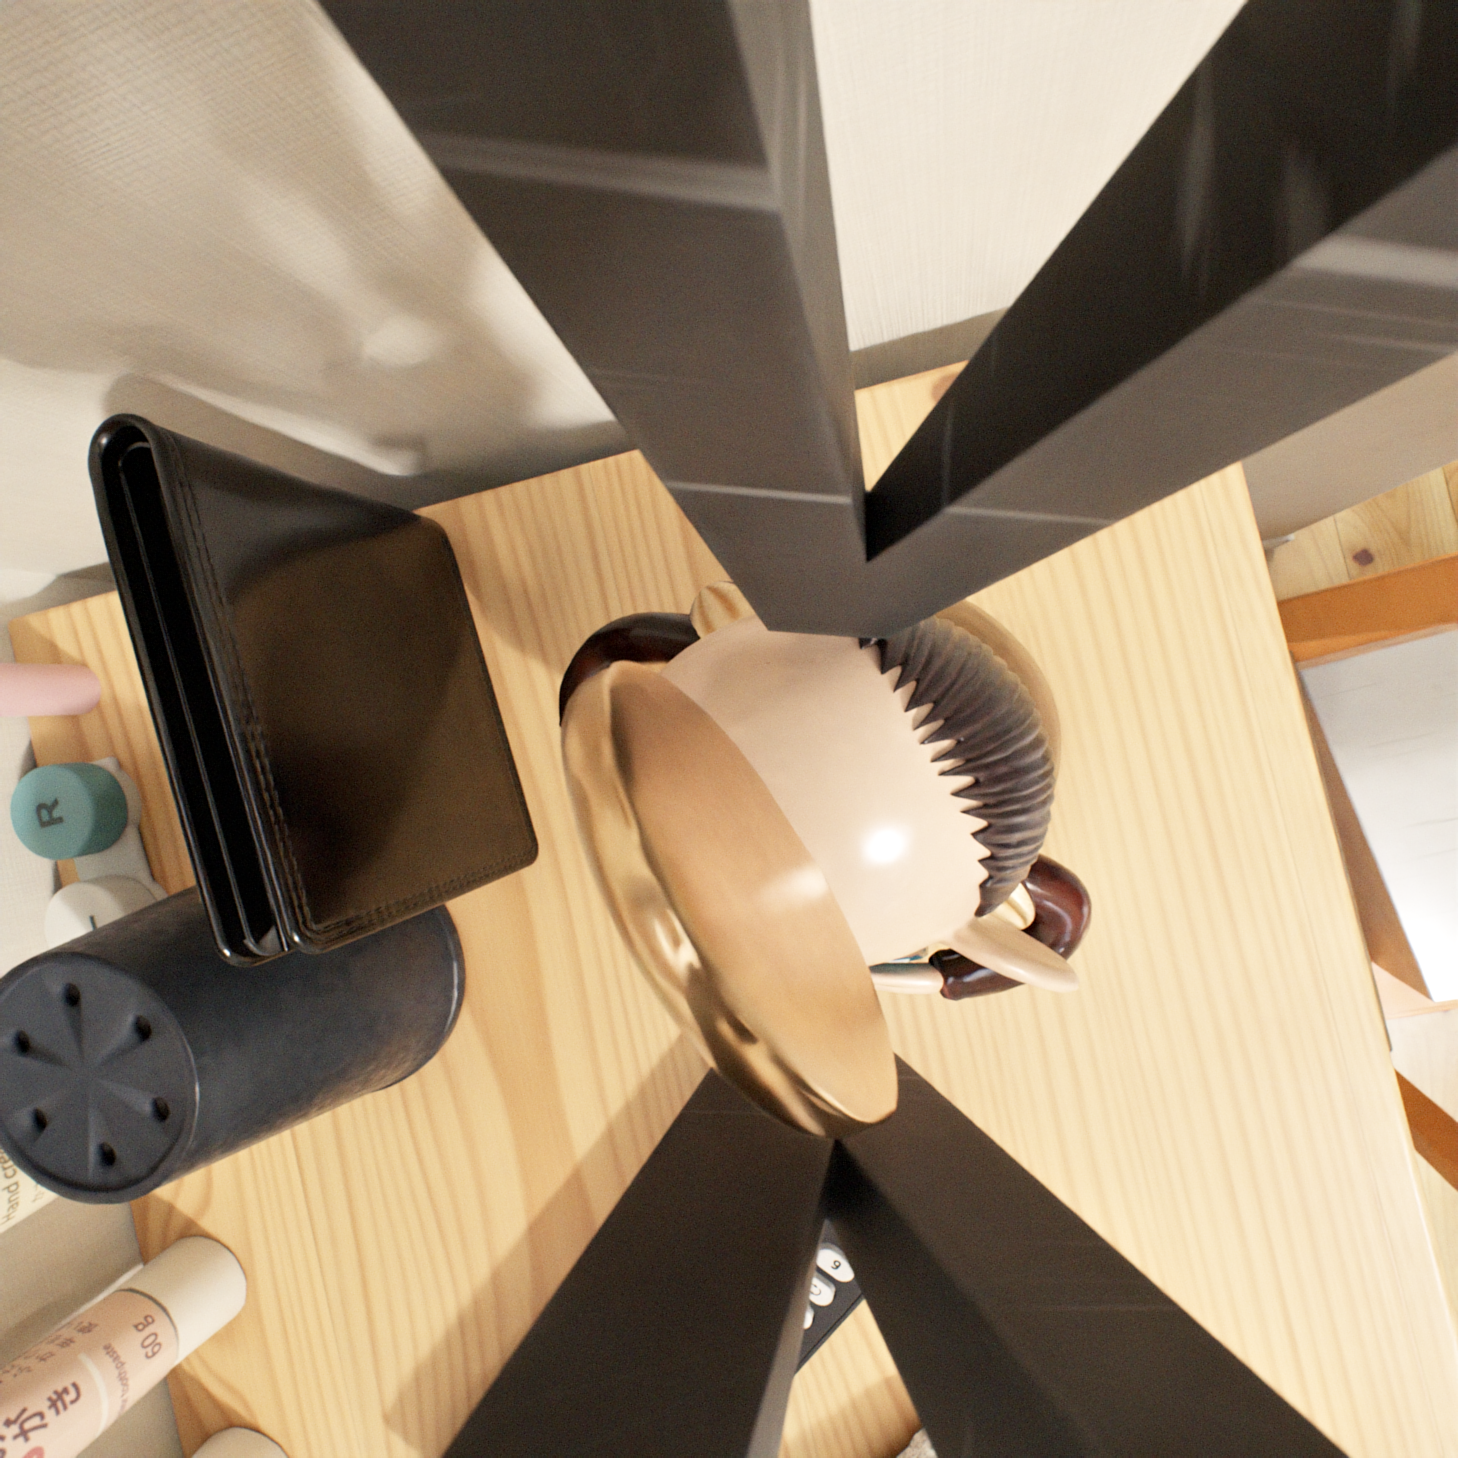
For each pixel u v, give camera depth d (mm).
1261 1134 190
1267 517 715
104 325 157
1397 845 701
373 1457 250
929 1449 199
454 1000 232
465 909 237
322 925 151
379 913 165
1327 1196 187
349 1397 251
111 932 182
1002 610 200
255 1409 260
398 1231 245
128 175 122
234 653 150
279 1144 254
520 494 229
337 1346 252
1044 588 197
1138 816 194
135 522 154
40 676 249
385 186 134
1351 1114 185
